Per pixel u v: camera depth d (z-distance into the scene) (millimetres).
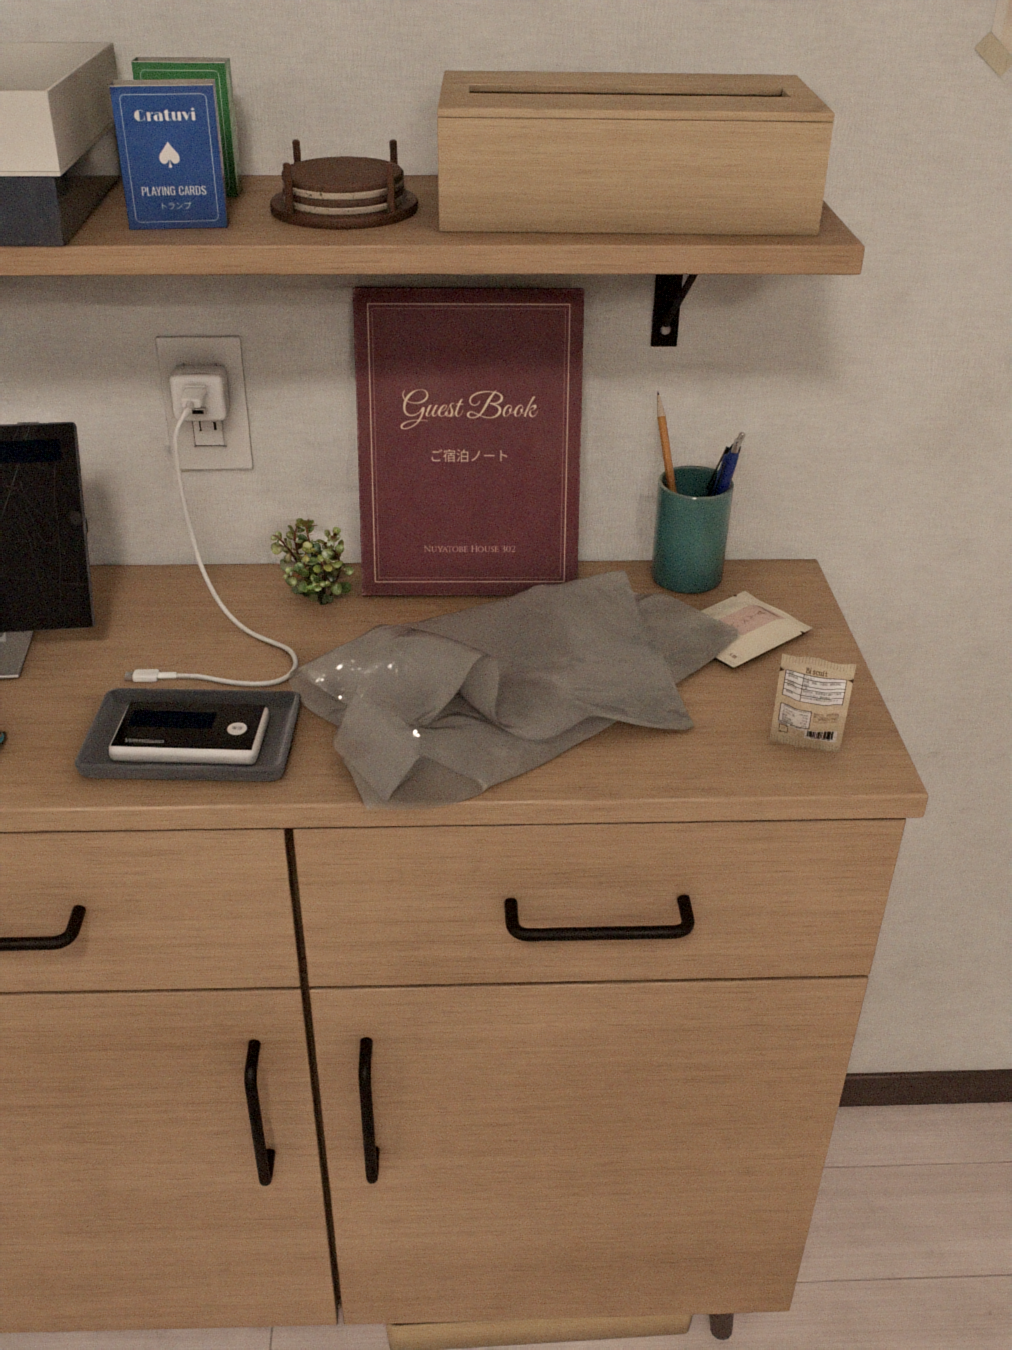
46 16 973
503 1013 1068
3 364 1120
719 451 1189
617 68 1008
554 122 872
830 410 1171
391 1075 1106
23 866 963
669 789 955
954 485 1217
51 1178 1166
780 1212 1234
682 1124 1156
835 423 1178
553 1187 1199
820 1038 1100
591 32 993
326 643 1109
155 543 1220
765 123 873
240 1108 1122
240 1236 1224
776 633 1115
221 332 1112
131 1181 1173
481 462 1130
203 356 1116
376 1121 1138
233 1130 1138
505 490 1139
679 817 955
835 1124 1677
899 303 1119
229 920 1000
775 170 889
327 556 1133
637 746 996
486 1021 1073
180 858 964
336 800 940
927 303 1120
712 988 1061
